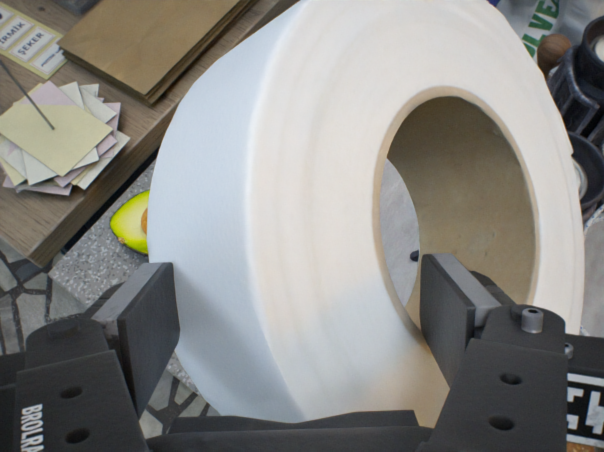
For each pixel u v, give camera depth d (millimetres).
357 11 127
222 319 114
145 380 104
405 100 136
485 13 166
